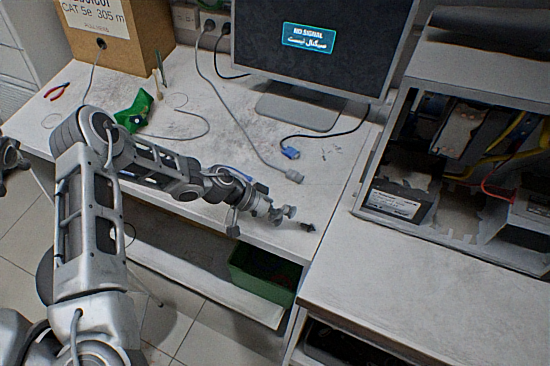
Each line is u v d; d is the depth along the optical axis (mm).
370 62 941
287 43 1026
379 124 1090
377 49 912
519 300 774
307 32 976
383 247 880
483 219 868
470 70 608
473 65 613
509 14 577
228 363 1633
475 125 639
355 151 1048
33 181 2410
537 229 743
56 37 1554
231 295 1652
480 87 584
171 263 1782
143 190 1080
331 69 1008
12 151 851
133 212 1981
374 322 791
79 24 1339
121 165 669
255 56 1107
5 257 2113
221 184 819
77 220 541
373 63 939
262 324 1704
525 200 773
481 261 829
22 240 2162
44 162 1544
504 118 605
